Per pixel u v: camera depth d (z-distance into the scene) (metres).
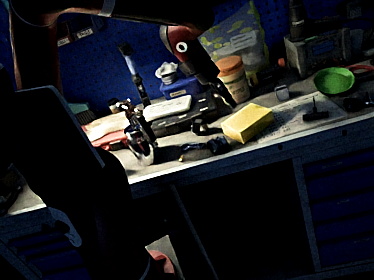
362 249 1.316
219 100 1.385
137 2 0.676
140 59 1.545
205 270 1.620
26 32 0.712
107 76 1.597
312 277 1.425
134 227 0.660
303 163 1.061
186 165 1.063
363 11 1.404
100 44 1.506
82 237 0.606
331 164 1.034
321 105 1.074
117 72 1.584
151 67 1.567
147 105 1.508
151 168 1.124
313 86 1.198
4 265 1.624
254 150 1.005
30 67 0.711
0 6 1.416
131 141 1.103
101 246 0.624
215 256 1.566
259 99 1.264
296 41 1.247
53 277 1.424
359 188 1.124
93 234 0.612
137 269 0.680
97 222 0.612
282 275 1.454
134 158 1.227
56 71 0.751
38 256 1.358
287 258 1.515
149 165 1.146
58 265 1.411
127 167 1.189
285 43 1.344
